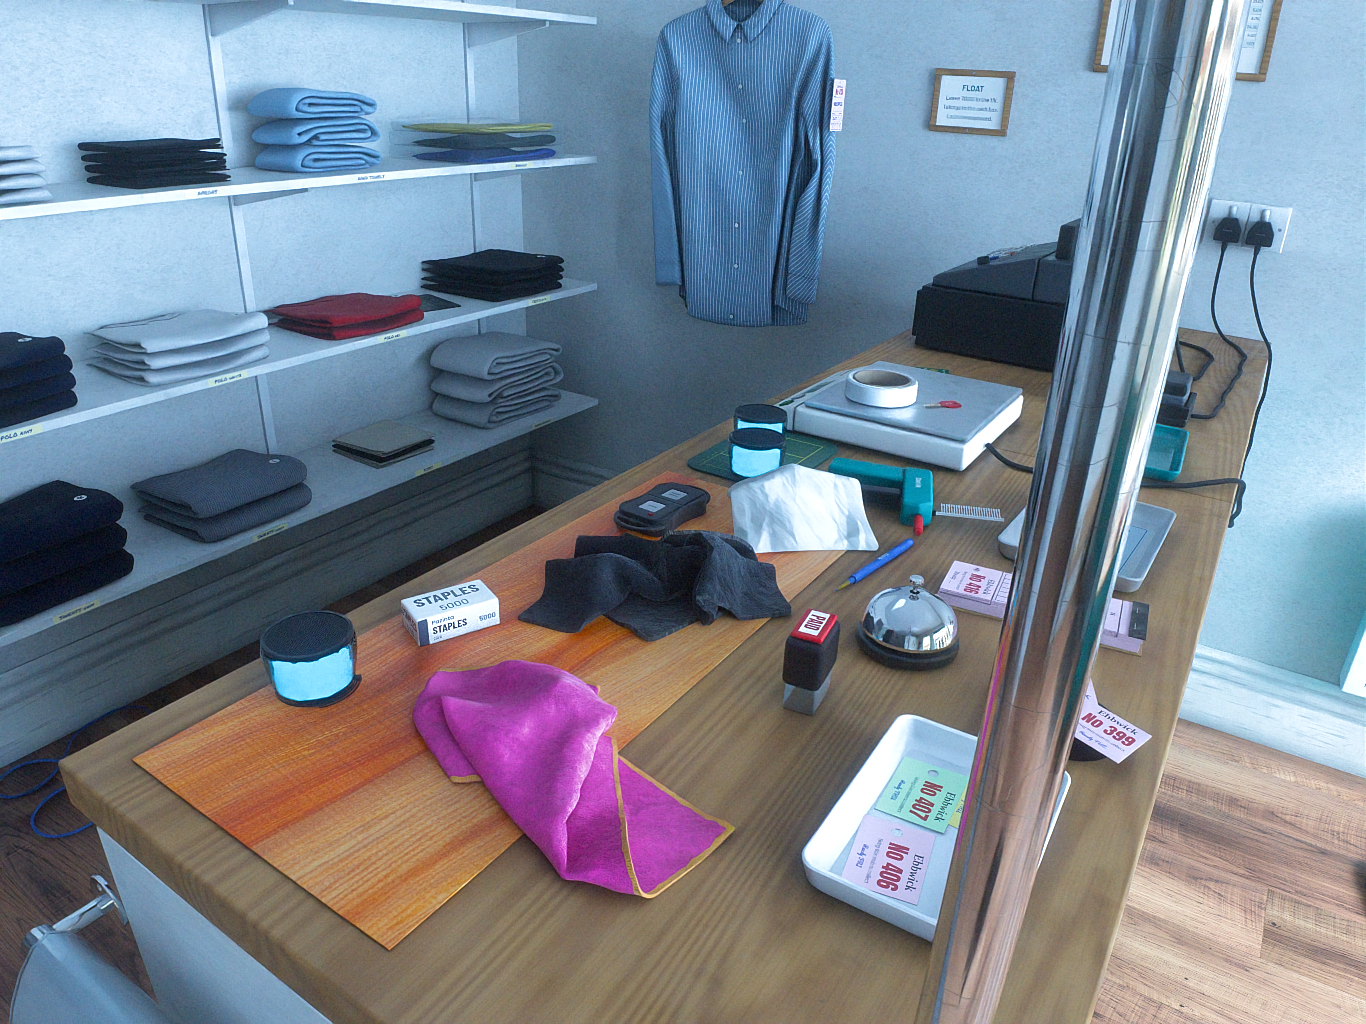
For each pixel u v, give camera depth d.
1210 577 0.896
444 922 0.499
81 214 1.776
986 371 1.537
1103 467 0.200
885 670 0.735
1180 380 1.318
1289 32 1.657
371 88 2.257
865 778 0.594
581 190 2.666
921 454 1.126
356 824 0.560
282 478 1.977
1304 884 1.724
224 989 0.564
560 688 0.640
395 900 0.509
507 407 2.598
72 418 1.560
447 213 2.570
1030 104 1.950
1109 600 0.219
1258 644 2.065
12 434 1.483
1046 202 2.001
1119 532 0.208
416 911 0.502
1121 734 0.641
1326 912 1.660
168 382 1.711
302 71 2.091
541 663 0.724
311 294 2.273
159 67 1.823
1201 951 1.582
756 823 0.577
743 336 2.539
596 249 2.709
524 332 2.965
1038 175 1.991
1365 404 1.795
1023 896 0.256
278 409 2.279
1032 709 0.228
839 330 2.377
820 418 1.186
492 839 0.554
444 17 2.238
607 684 0.702
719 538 0.810
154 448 2.033
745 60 2.073
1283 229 1.744
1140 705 0.701
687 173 2.242
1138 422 0.196
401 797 0.583
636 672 0.718
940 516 1.004
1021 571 0.221
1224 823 1.876
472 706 0.629
